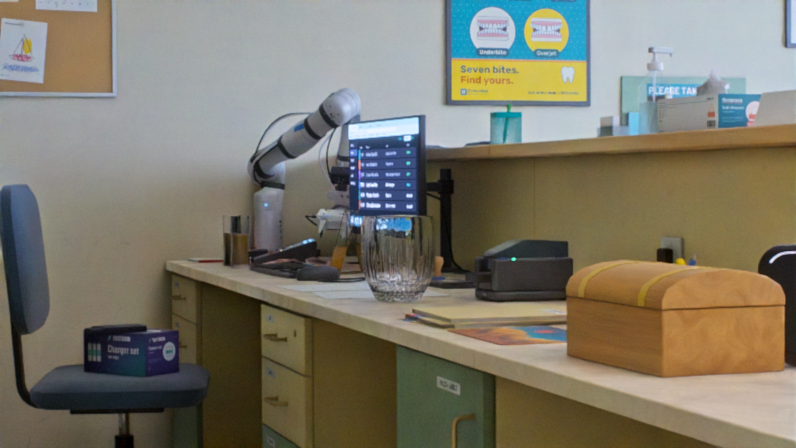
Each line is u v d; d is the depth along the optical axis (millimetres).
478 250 4310
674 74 5637
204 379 4073
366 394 3438
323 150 5253
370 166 4358
